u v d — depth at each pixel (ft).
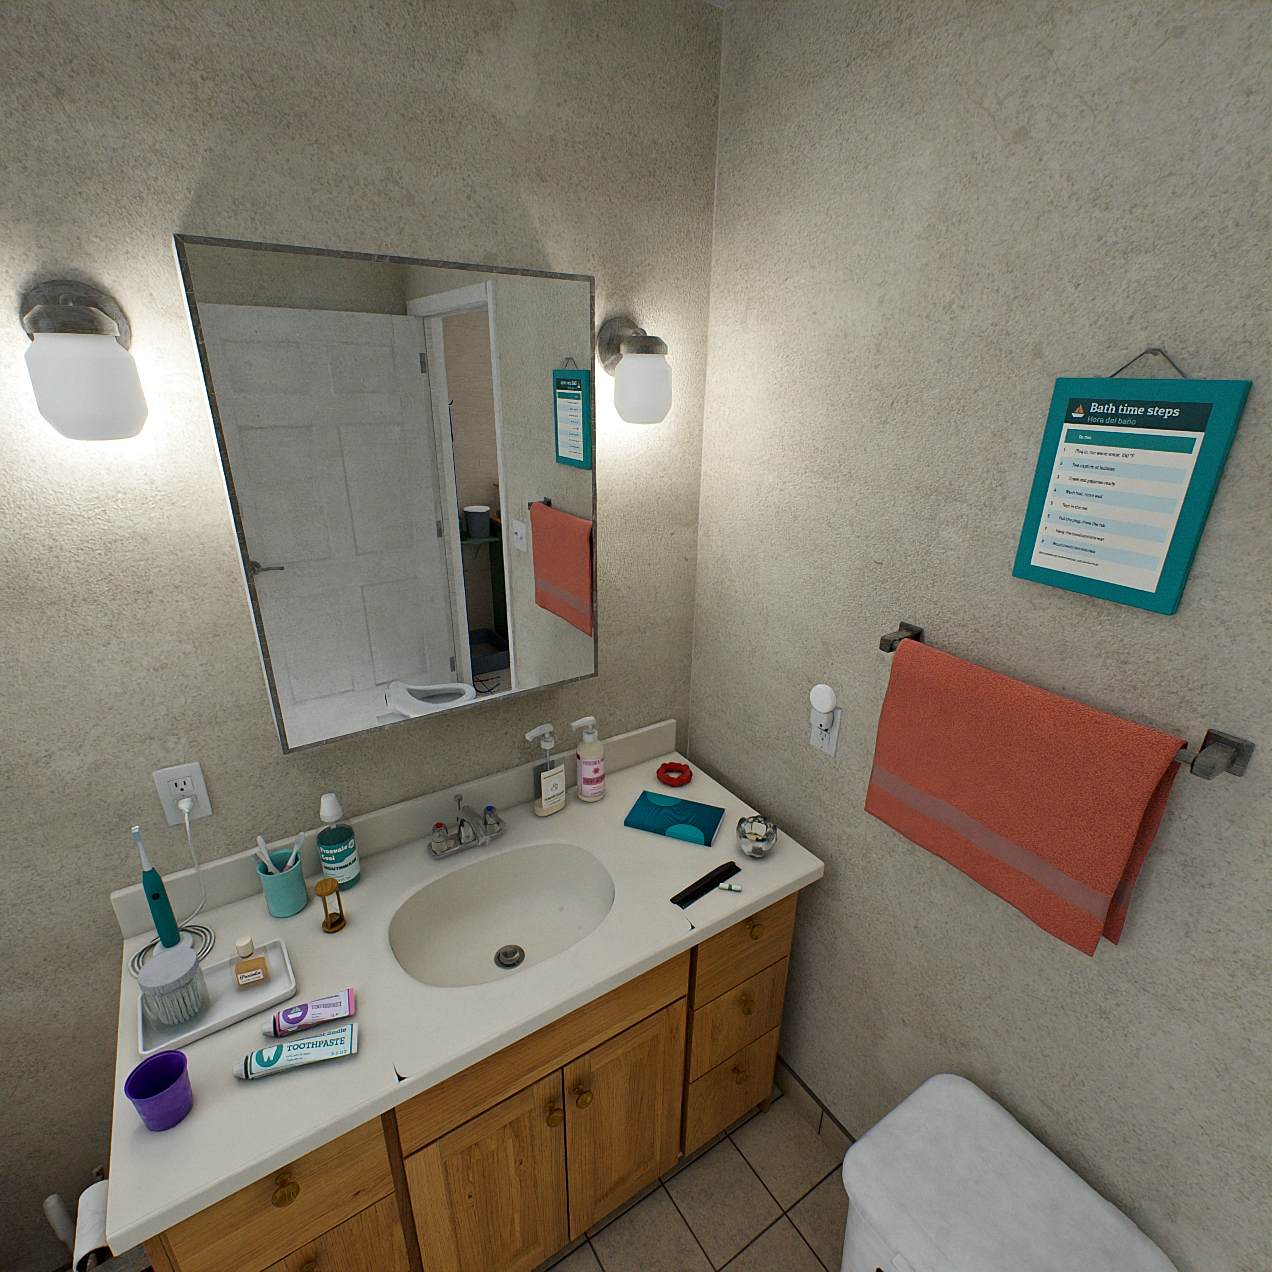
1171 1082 3.215
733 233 4.492
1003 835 3.389
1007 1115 3.861
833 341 3.997
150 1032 3.384
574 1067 4.006
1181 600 2.807
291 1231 3.212
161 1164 2.838
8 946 3.683
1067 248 2.903
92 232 2.973
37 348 2.713
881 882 4.518
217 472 3.513
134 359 2.967
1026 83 2.911
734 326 4.652
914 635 3.882
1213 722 2.797
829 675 4.546
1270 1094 2.886
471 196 3.751
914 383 3.617
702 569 5.487
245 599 3.777
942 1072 4.396
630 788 5.457
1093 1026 3.483
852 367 3.922
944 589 3.707
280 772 4.196
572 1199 4.447
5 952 3.684
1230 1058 2.986
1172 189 2.576
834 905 4.950
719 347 4.816
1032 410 3.148
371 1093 3.130
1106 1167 3.574
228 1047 3.329
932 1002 4.351
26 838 3.568
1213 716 2.793
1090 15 2.681
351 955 3.862
